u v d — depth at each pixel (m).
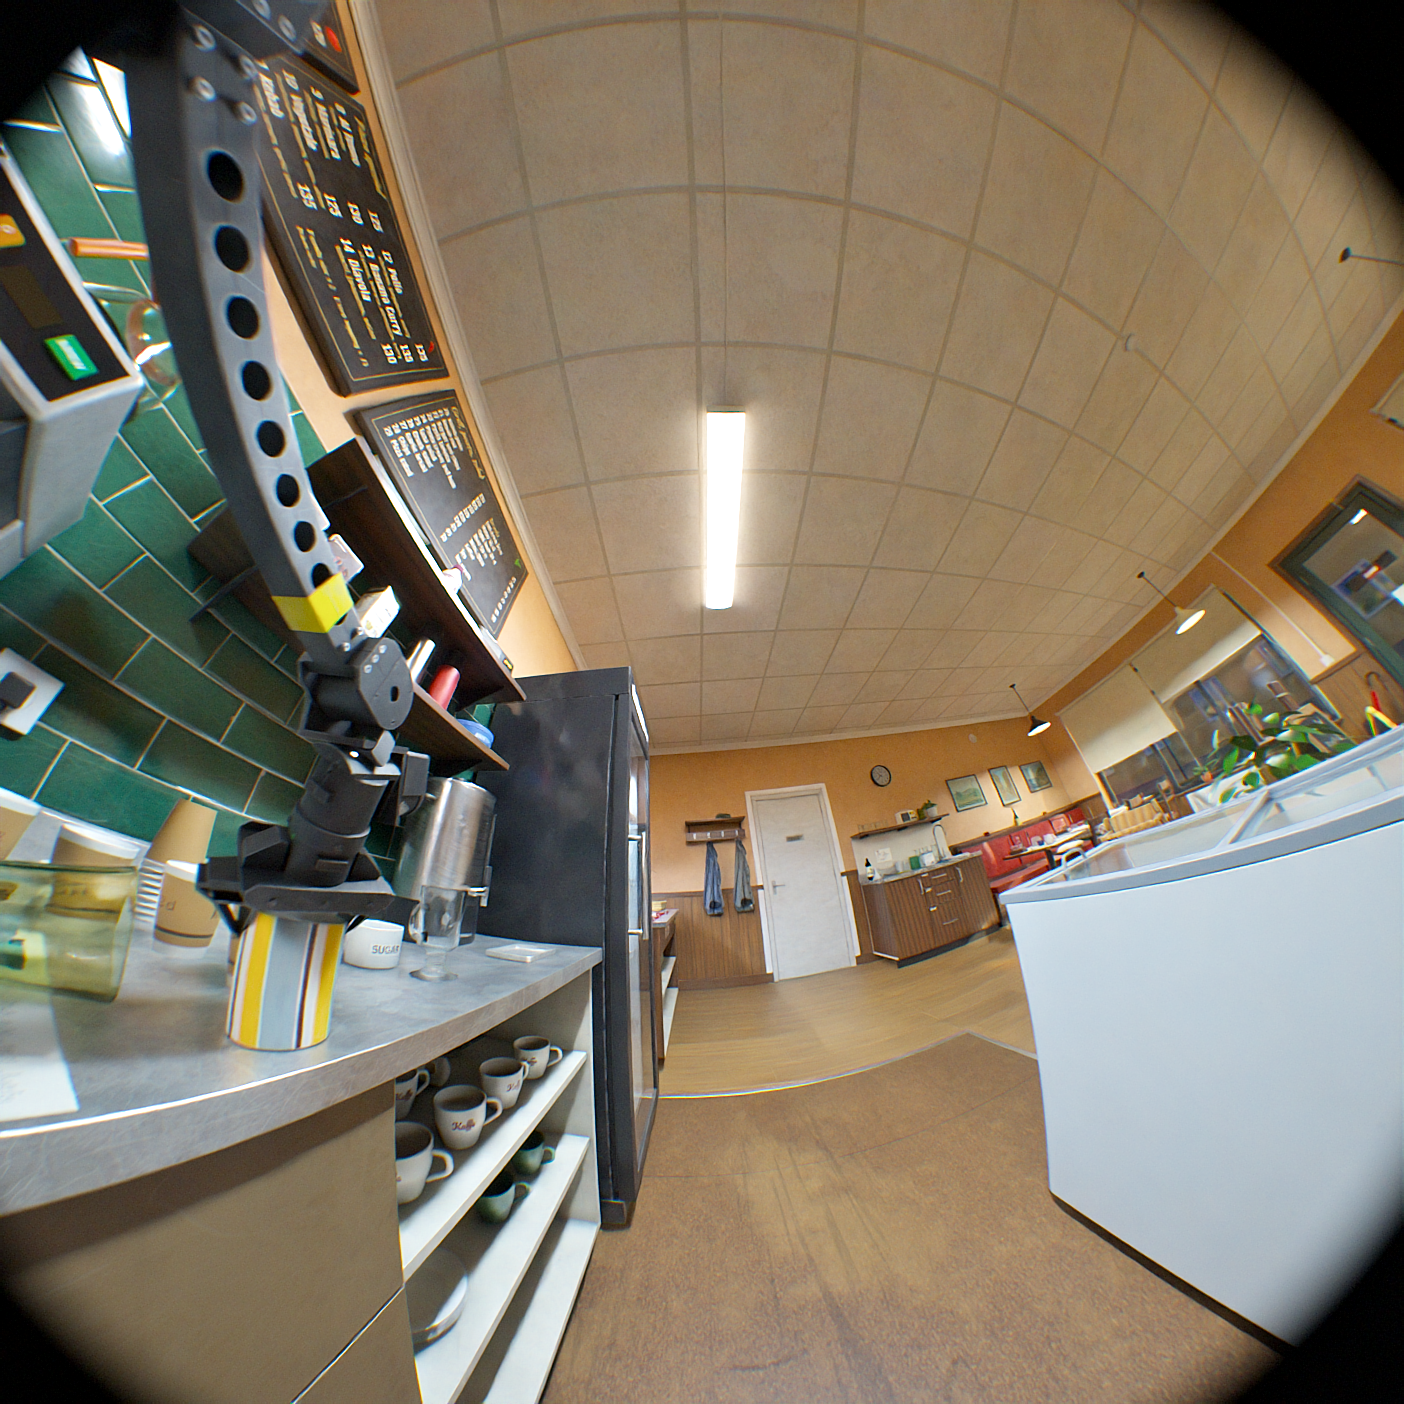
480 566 1.123
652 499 1.478
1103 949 0.251
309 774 0.457
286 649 0.411
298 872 0.130
